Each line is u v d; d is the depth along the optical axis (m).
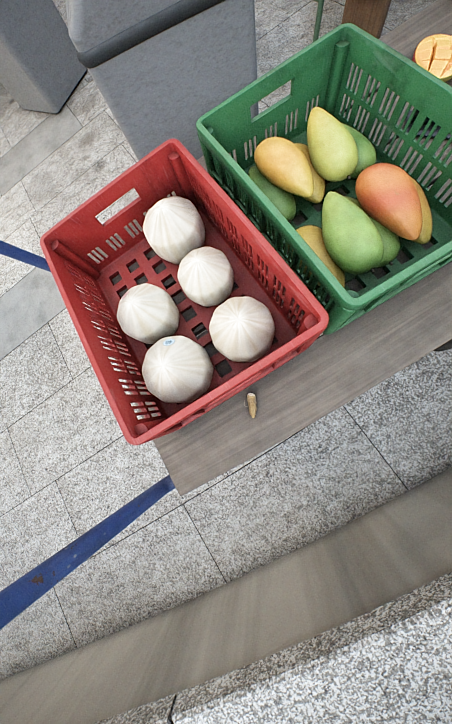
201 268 0.428
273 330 0.408
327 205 0.412
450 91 0.332
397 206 0.375
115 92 0.588
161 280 0.568
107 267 0.611
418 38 0.545
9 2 1.089
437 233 0.444
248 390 0.484
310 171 0.436
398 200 0.374
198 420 0.496
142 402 0.441
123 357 0.484
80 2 0.441
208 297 0.461
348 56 0.427
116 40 0.498
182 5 0.470
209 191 0.424
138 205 0.515
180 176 0.490
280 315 0.486
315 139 0.441
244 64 0.589
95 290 0.562
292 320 0.456
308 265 0.351
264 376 0.482
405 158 0.497
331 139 0.425
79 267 0.549
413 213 0.371
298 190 0.439
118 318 0.475
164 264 0.587
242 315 0.384
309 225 0.460
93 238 0.526
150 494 0.455
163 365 0.391
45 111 1.501
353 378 0.443
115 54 0.519
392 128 0.434
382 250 0.377
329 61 0.441
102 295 0.584
